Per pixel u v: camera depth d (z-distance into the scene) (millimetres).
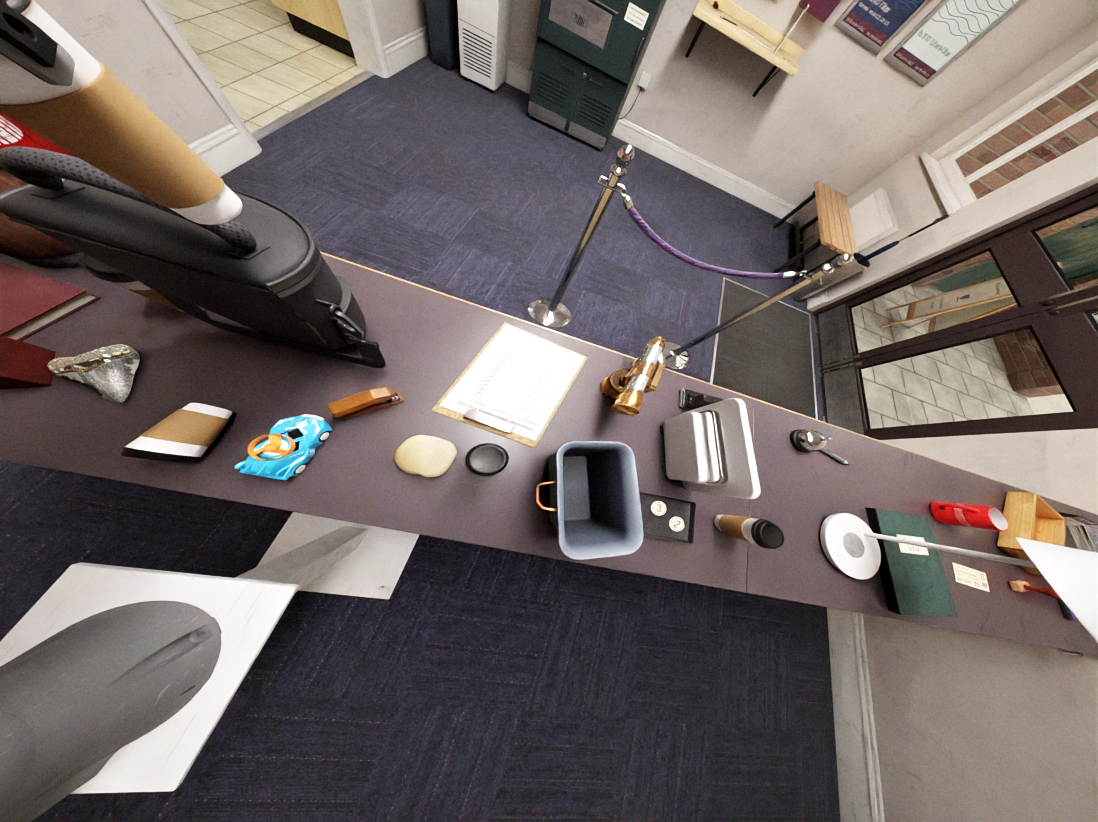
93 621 376
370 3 1753
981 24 1741
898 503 734
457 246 1727
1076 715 918
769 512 611
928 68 1938
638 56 1898
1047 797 905
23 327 370
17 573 847
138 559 924
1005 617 698
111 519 938
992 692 1058
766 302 1261
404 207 1718
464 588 1140
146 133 149
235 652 422
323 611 1003
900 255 2062
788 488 649
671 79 2266
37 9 116
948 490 811
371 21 1812
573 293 1857
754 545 573
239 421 408
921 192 2126
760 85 2187
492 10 1944
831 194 2543
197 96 1275
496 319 589
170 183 166
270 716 887
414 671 1014
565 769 1036
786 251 2854
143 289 369
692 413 507
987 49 1823
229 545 995
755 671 1344
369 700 958
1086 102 1910
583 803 1017
